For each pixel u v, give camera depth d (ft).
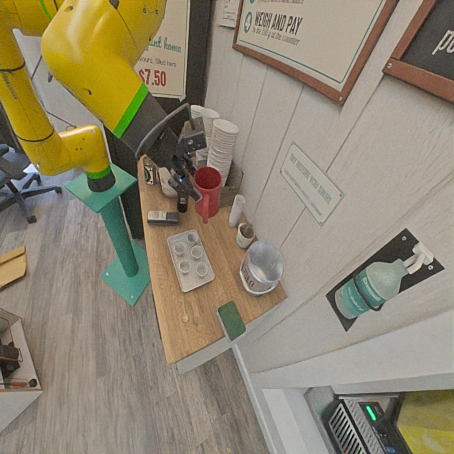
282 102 1.663
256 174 2.327
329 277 1.517
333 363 1.513
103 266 4.459
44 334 3.177
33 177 5.107
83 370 3.086
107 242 4.901
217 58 2.679
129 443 2.702
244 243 2.192
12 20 0.931
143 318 4.057
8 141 3.865
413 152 0.824
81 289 3.943
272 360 2.660
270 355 2.697
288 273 2.057
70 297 3.756
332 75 1.144
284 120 1.692
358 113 1.052
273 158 1.964
